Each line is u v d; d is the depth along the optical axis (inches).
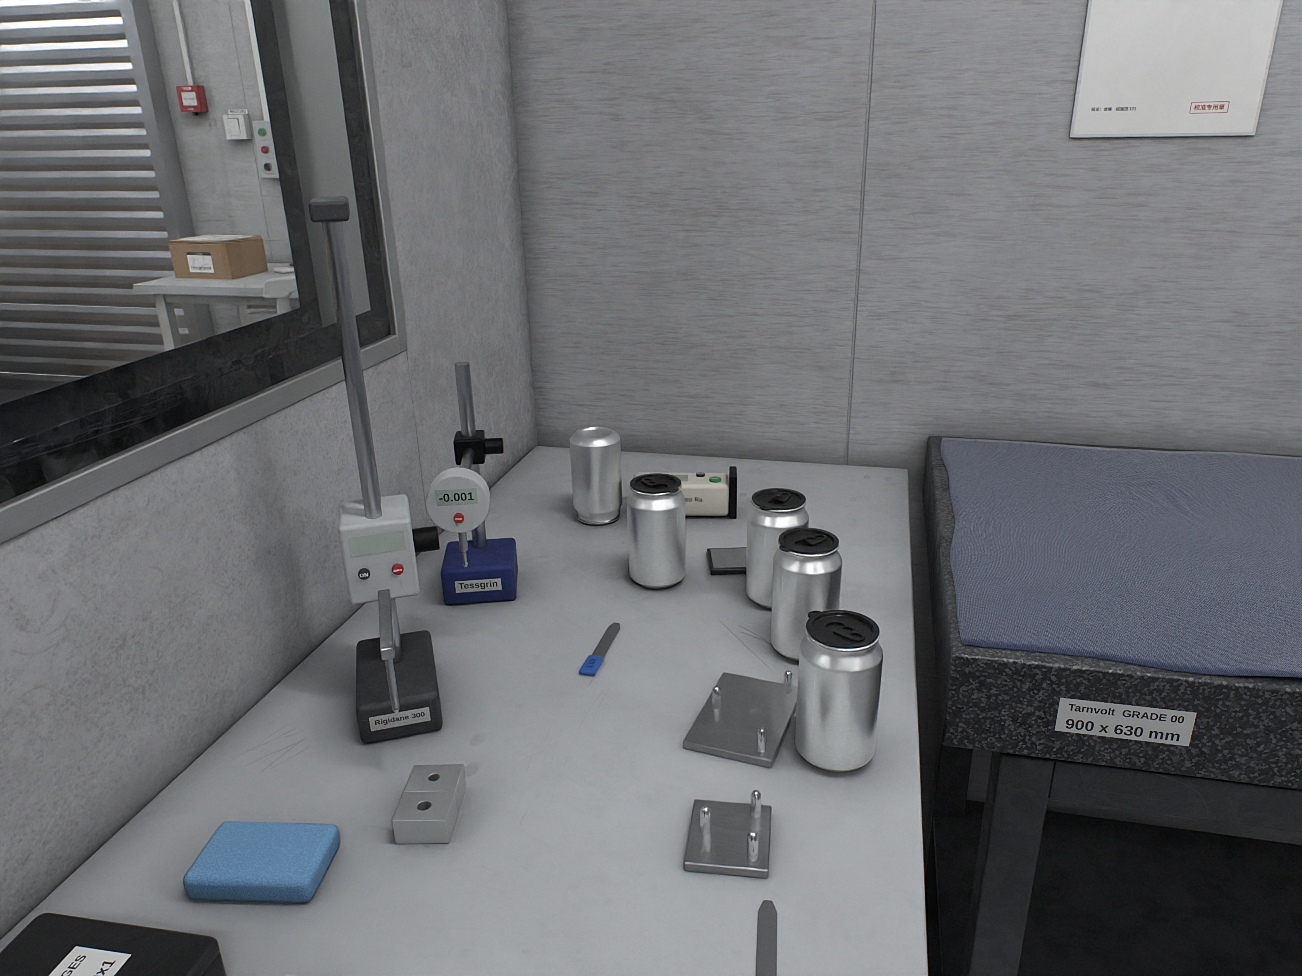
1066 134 47.60
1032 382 52.54
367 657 33.65
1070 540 40.92
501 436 55.00
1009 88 47.41
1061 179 48.41
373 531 30.88
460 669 35.69
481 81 48.95
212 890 24.91
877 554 44.47
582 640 37.54
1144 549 39.95
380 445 41.49
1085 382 51.89
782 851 26.56
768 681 34.03
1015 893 37.55
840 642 28.21
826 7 47.93
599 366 58.13
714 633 37.88
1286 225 46.88
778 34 48.90
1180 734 31.65
